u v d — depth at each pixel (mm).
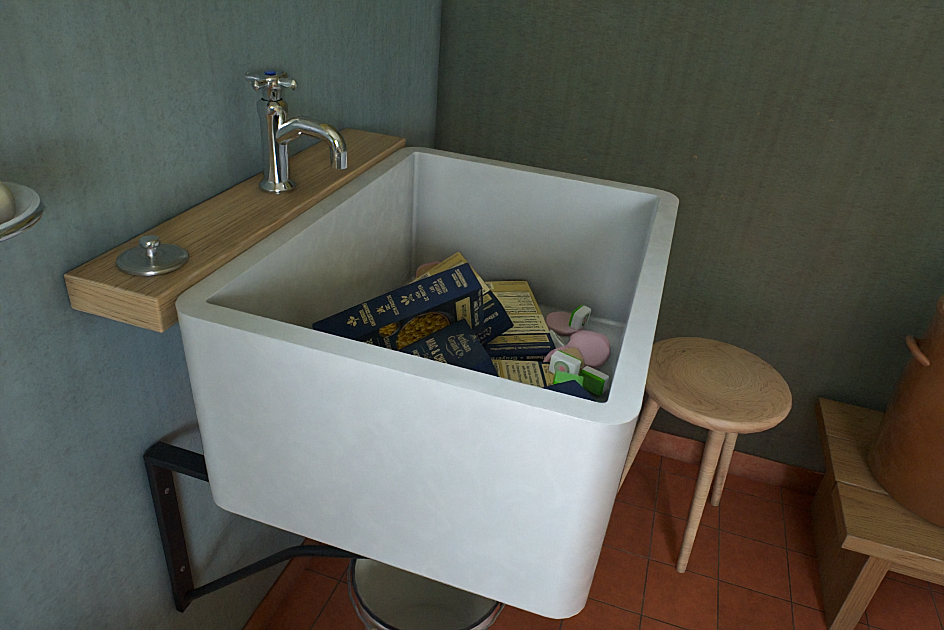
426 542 691
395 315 835
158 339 832
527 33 1437
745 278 1534
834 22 1261
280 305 810
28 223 456
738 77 1352
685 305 1609
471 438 604
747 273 1528
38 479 703
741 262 1520
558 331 1099
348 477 680
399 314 835
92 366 739
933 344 1216
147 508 886
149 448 862
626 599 1427
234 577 923
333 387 627
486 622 1120
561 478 594
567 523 617
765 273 1515
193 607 1048
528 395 577
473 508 646
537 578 664
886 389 1552
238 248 754
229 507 768
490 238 1148
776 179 1418
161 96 747
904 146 1318
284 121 857
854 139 1339
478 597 1287
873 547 1221
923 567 1208
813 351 1564
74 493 756
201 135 824
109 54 669
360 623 1332
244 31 857
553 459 586
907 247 1400
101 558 822
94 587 822
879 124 1314
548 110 1498
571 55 1430
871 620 1430
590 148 1508
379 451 649
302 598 1369
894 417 1300
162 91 747
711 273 1553
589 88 1450
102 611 846
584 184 1057
